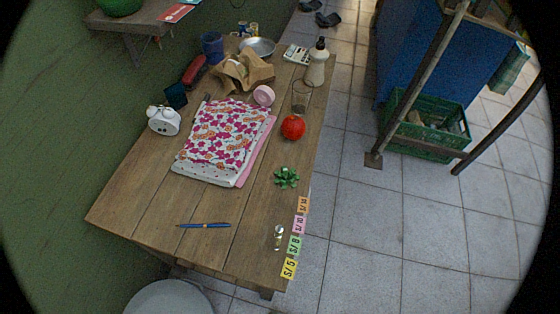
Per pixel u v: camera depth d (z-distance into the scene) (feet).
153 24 1.409
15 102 1.201
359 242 4.232
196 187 2.101
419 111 6.150
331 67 3.115
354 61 7.307
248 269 1.735
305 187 2.122
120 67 1.978
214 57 3.173
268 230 1.901
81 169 1.826
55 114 1.502
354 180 4.947
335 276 3.907
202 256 1.777
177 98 2.519
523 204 4.627
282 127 2.324
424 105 5.387
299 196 2.069
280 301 3.685
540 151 5.513
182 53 2.834
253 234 1.881
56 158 1.582
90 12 1.545
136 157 2.264
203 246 1.819
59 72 1.453
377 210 4.581
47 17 1.245
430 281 3.833
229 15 3.799
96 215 1.923
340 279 3.880
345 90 6.523
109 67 1.863
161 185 2.104
